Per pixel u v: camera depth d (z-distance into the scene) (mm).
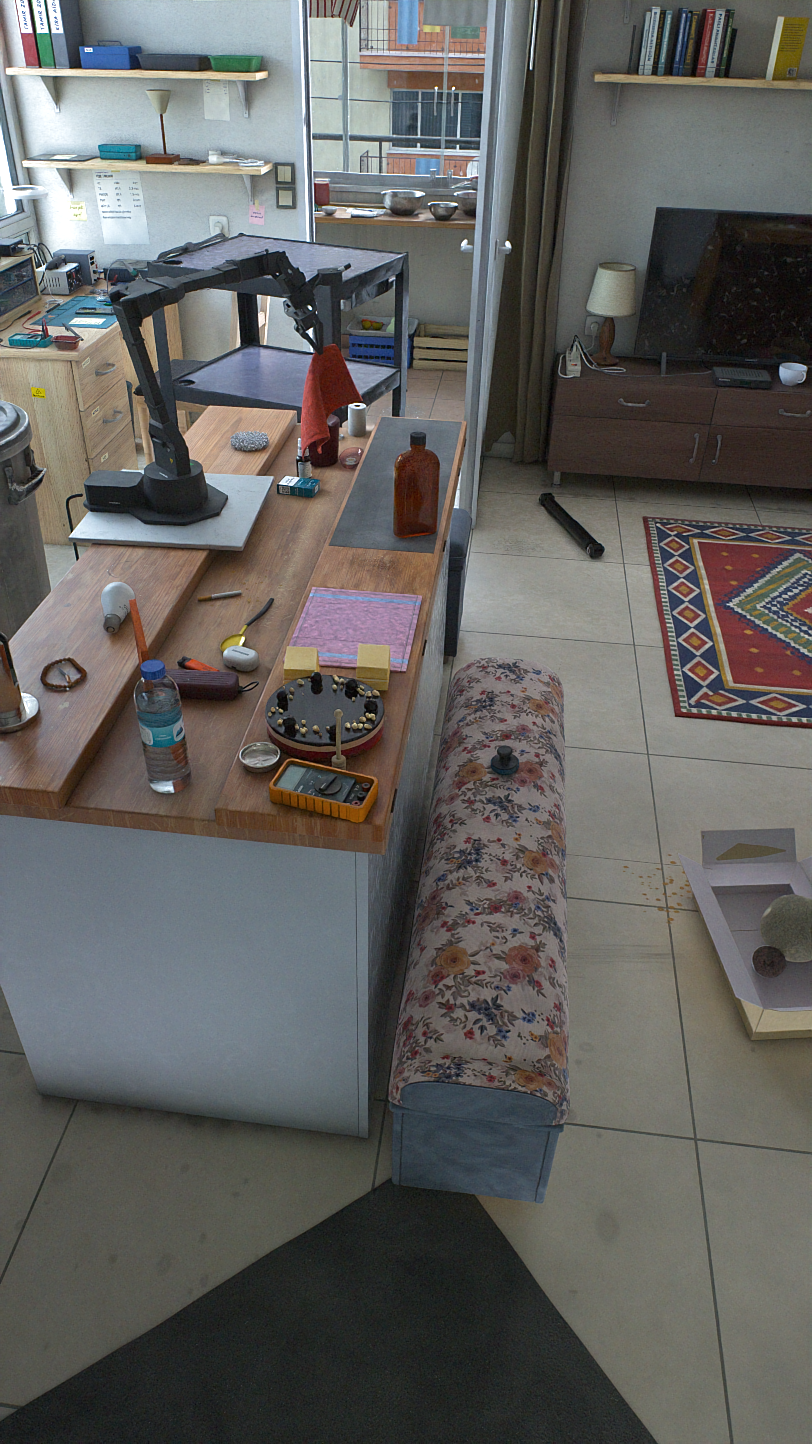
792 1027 2019
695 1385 1521
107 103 3948
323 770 1379
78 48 3779
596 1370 1533
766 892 2378
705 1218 1736
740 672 3155
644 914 2317
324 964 1554
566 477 4439
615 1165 1813
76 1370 1522
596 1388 1513
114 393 3712
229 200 4109
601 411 4054
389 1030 2044
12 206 4175
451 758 2112
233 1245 1683
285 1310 1597
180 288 1844
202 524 2031
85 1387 1500
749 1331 1586
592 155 3843
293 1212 1732
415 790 2283
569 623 3395
